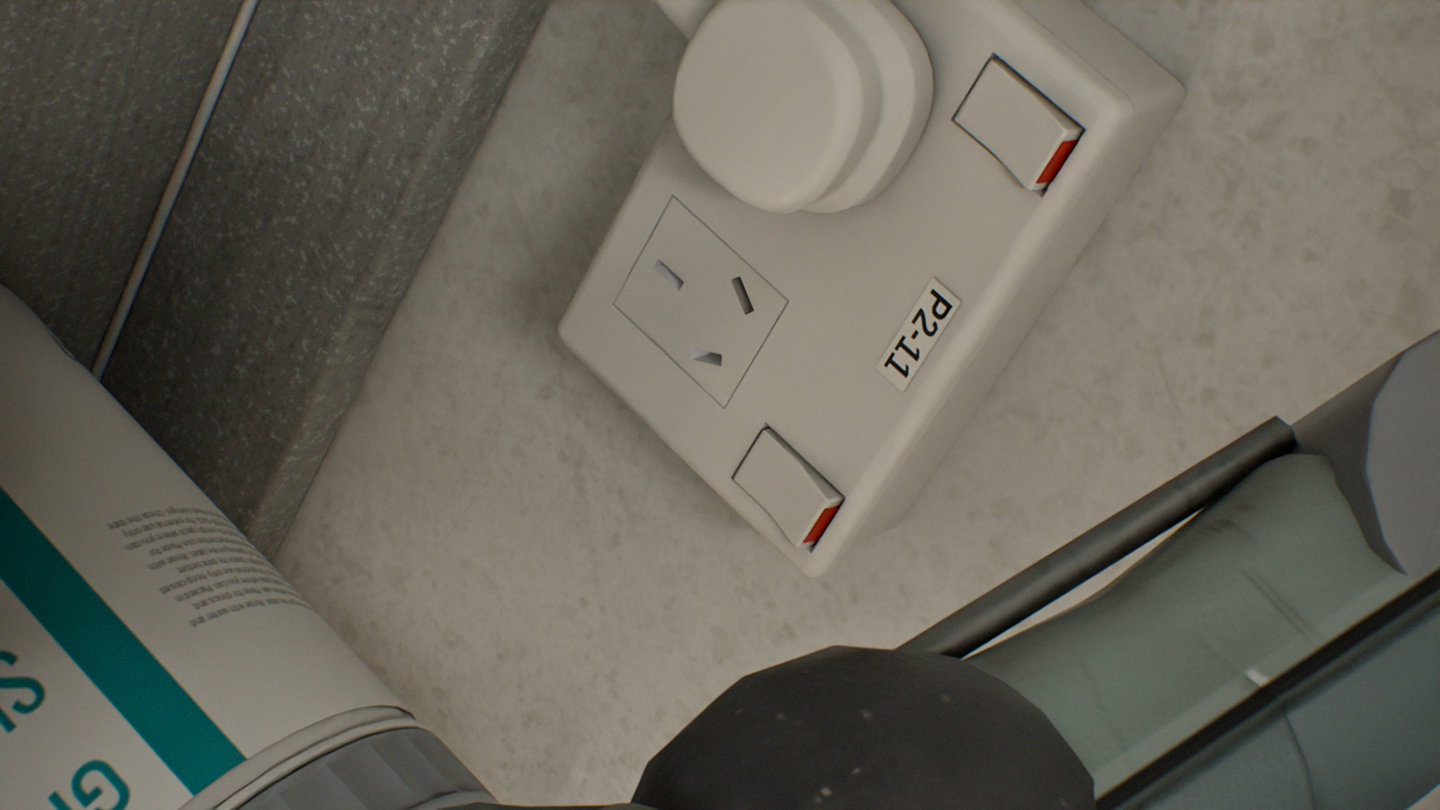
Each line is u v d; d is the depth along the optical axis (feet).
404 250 1.842
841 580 1.726
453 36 1.741
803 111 1.421
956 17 1.447
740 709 0.344
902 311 1.513
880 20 1.441
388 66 1.782
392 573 1.981
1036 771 0.333
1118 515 0.385
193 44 1.835
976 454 1.640
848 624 1.731
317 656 1.663
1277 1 1.451
